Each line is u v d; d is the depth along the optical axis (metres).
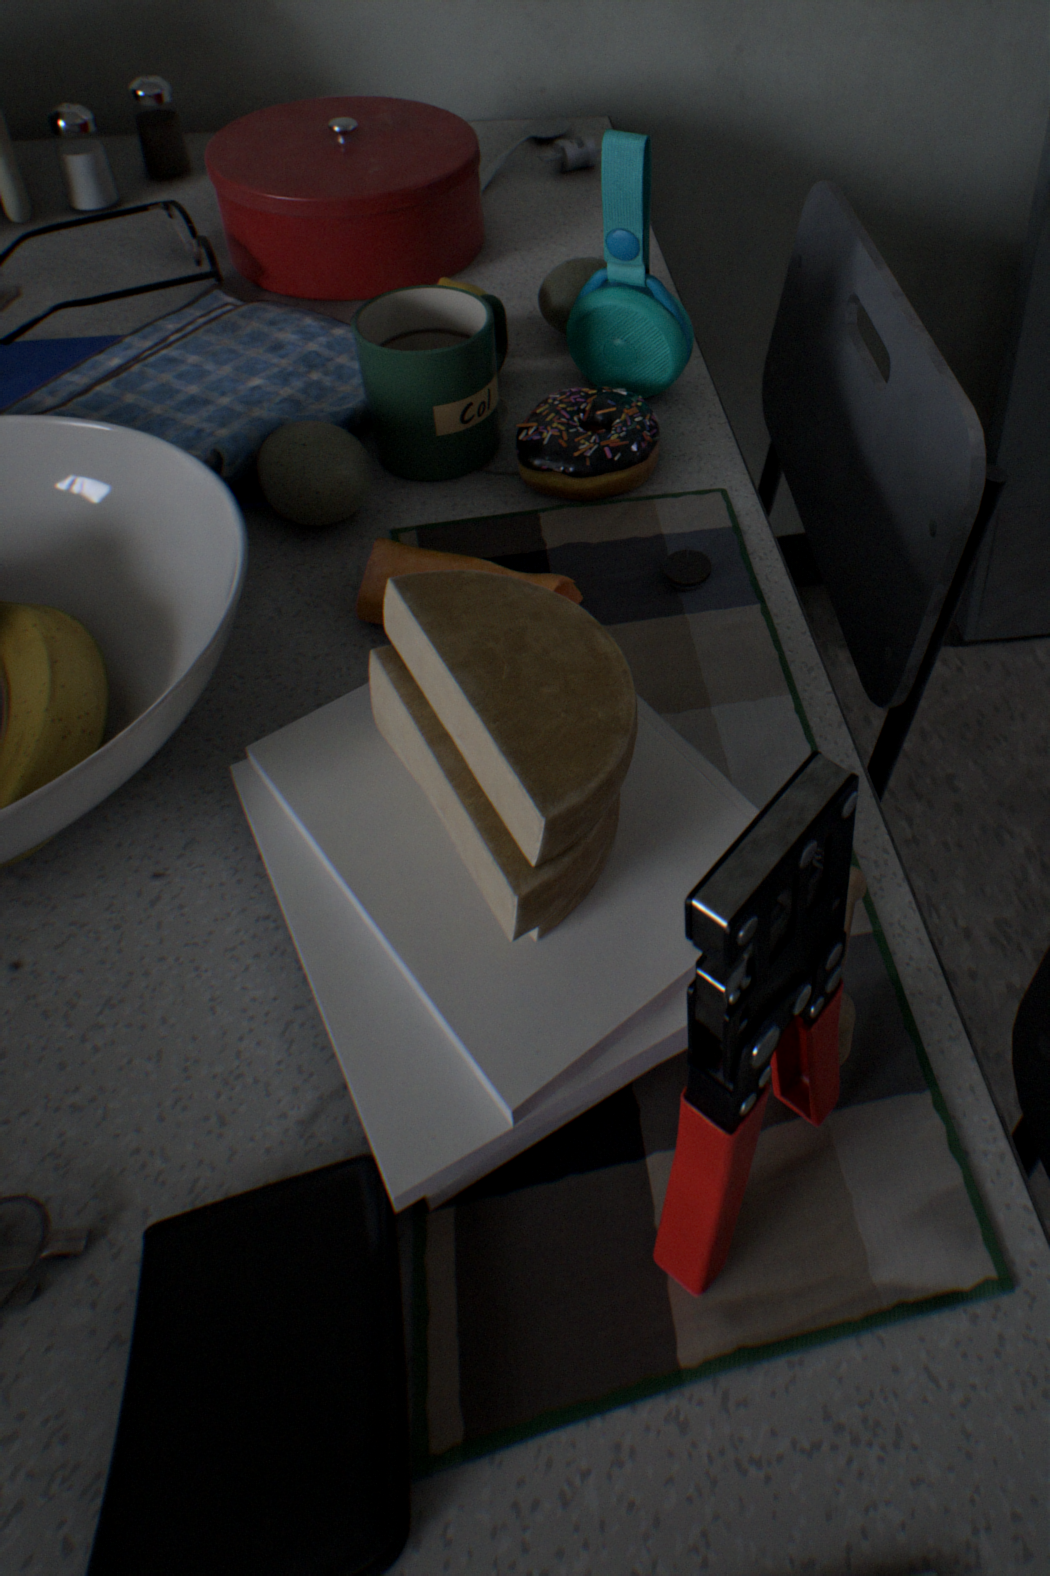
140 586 0.647
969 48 1.397
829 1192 0.466
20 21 1.138
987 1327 0.435
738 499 0.793
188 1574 0.371
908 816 1.485
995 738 1.589
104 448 0.666
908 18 1.358
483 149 1.208
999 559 1.634
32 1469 0.402
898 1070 0.504
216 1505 0.380
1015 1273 0.449
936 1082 0.501
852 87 1.385
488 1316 0.428
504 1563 0.384
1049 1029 0.636
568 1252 0.445
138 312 0.934
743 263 1.473
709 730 0.638
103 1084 0.484
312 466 0.713
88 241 1.016
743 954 0.362
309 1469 0.384
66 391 0.832
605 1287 0.437
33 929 0.533
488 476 0.798
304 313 0.920
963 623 1.708
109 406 0.812
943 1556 0.390
